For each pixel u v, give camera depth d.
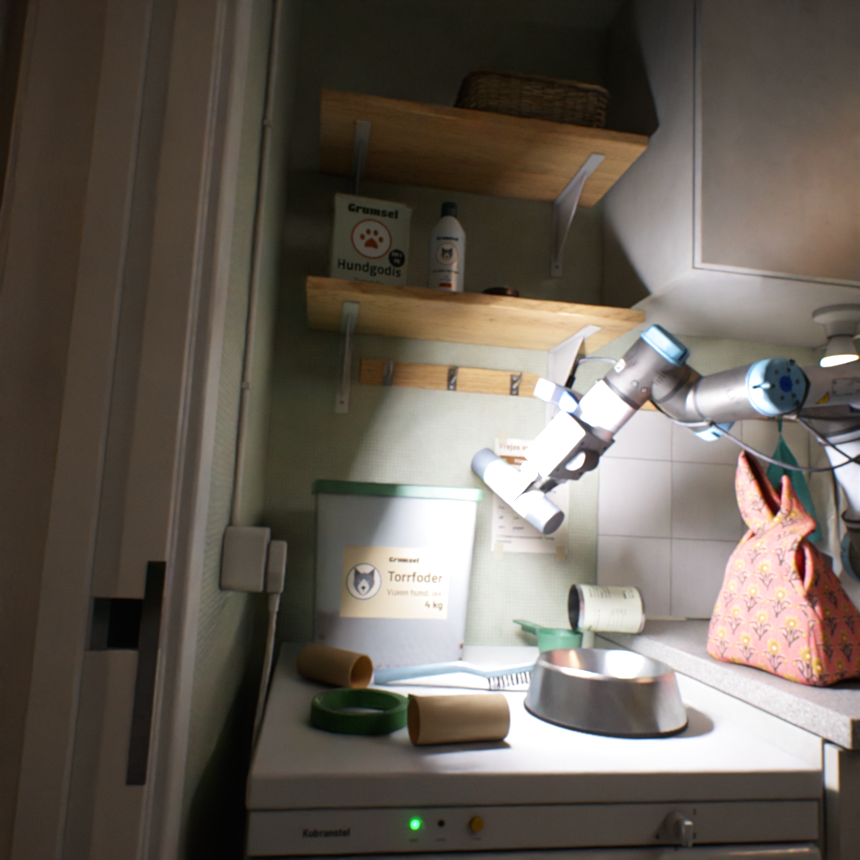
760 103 1.037
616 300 1.268
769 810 0.651
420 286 1.283
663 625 1.207
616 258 1.281
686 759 0.667
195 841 0.659
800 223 1.026
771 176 1.026
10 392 0.437
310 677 0.890
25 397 0.438
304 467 1.211
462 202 1.315
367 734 0.689
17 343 0.440
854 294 1.082
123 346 0.440
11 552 0.427
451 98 1.334
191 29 0.470
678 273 1.048
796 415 0.780
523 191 1.297
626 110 1.283
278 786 0.578
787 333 1.314
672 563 1.298
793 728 0.736
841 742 0.669
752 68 1.041
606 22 1.410
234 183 0.527
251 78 0.679
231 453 0.726
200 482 0.468
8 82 0.536
